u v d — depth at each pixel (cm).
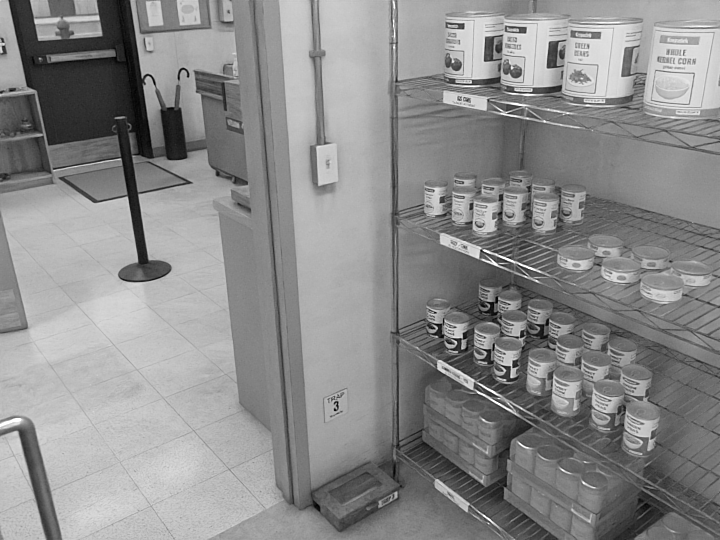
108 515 244.3
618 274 162.2
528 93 171.7
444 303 224.6
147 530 237.3
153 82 653.5
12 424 82.8
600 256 177.1
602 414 177.8
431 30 215.8
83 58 640.3
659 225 198.5
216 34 700.0
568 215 199.5
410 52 213.5
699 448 221.1
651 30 198.1
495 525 212.6
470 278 263.6
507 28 170.5
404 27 209.2
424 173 232.5
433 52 219.0
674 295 153.2
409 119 221.4
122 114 684.4
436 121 228.7
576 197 196.9
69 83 646.9
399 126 219.7
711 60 137.9
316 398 233.7
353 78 203.6
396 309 225.8
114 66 666.3
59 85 642.3
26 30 613.0
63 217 538.2
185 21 676.2
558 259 173.2
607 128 217.1
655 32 143.2
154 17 657.5
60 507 248.6
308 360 226.4
